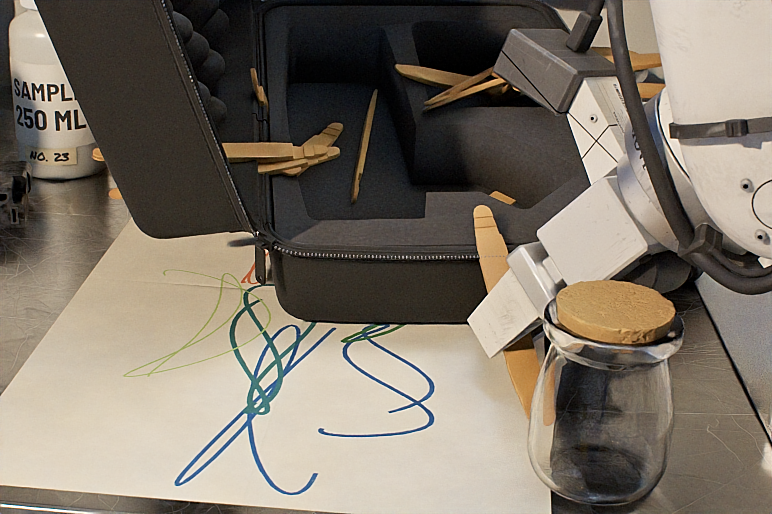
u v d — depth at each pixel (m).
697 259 0.544
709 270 0.538
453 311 0.703
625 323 0.530
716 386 0.662
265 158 0.721
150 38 0.587
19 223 0.820
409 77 0.803
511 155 0.775
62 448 0.587
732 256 0.554
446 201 0.712
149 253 0.792
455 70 0.908
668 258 0.585
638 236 0.564
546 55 0.594
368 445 0.599
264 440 0.600
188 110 0.610
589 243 0.580
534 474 0.581
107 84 0.602
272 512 0.548
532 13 0.900
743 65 0.452
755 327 0.720
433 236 0.685
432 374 0.663
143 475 0.570
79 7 0.579
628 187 0.570
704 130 0.466
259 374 0.657
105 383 0.643
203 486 0.563
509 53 0.607
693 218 0.544
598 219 0.575
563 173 0.755
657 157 0.537
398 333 0.704
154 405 0.625
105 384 0.642
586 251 0.581
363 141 0.808
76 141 0.895
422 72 0.817
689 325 0.726
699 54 0.457
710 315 0.735
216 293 0.743
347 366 0.668
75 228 0.825
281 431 0.607
